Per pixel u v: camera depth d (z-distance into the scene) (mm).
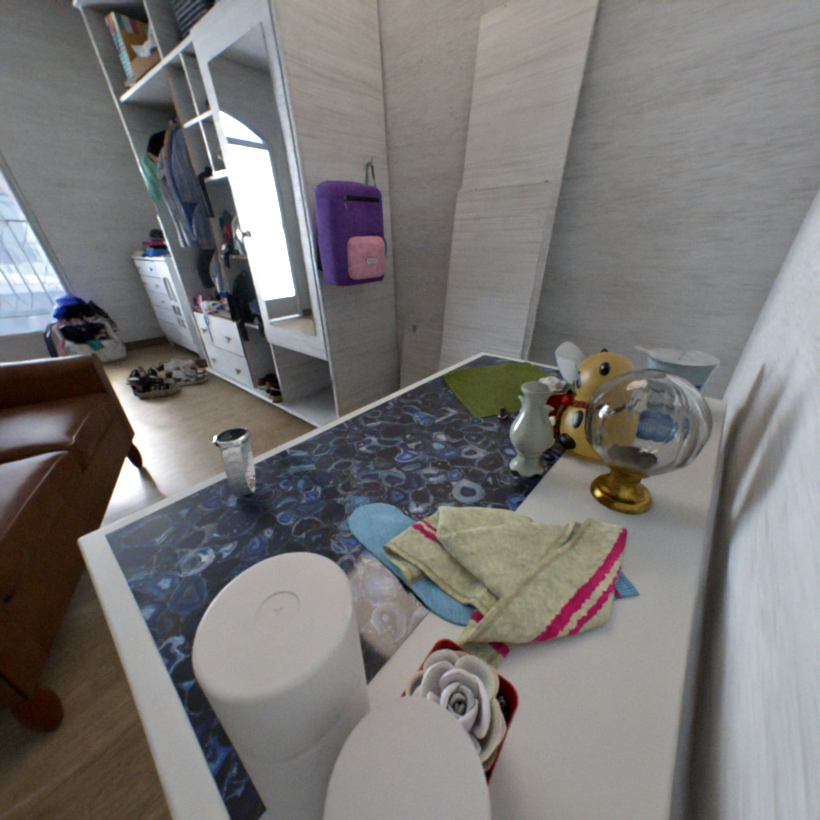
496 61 1207
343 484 484
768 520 289
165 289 3276
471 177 1344
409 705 139
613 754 231
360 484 483
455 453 545
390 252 1829
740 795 193
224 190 2058
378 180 1650
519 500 445
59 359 1512
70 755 827
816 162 890
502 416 649
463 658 224
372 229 1455
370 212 1424
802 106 876
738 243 1015
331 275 1458
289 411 2211
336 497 460
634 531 394
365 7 1398
